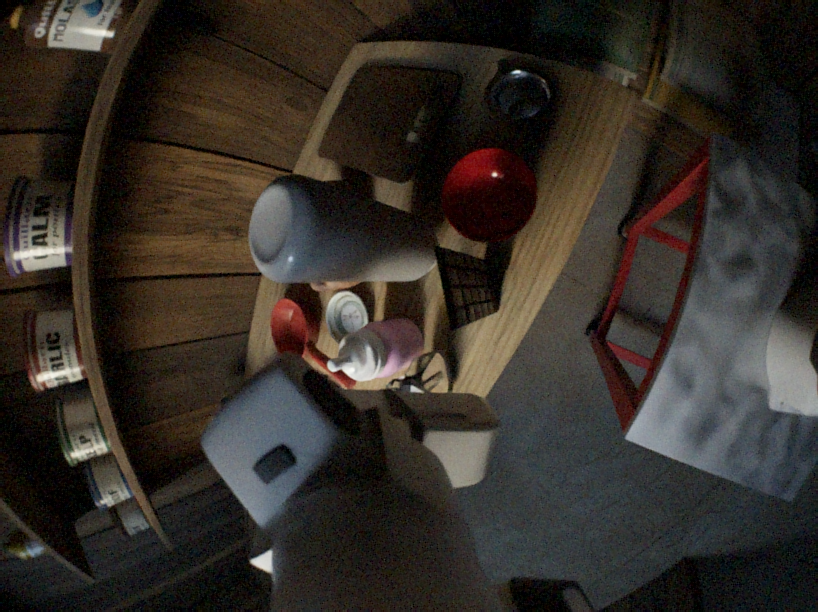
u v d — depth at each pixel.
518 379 1.145
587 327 0.990
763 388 0.180
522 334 0.356
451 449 0.171
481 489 1.272
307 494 0.090
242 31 0.265
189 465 0.667
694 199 0.704
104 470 0.299
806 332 0.108
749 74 0.224
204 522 0.837
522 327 0.355
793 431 0.137
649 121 0.726
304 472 0.093
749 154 0.158
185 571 0.814
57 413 0.197
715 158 0.192
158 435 0.526
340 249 0.199
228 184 0.440
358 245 0.213
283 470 0.092
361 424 0.113
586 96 0.269
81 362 0.212
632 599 0.783
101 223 0.259
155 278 0.400
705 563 0.616
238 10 0.229
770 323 0.174
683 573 0.621
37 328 0.146
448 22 0.552
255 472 0.092
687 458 0.243
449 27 0.568
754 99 0.258
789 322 0.140
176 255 0.419
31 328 0.136
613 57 0.544
